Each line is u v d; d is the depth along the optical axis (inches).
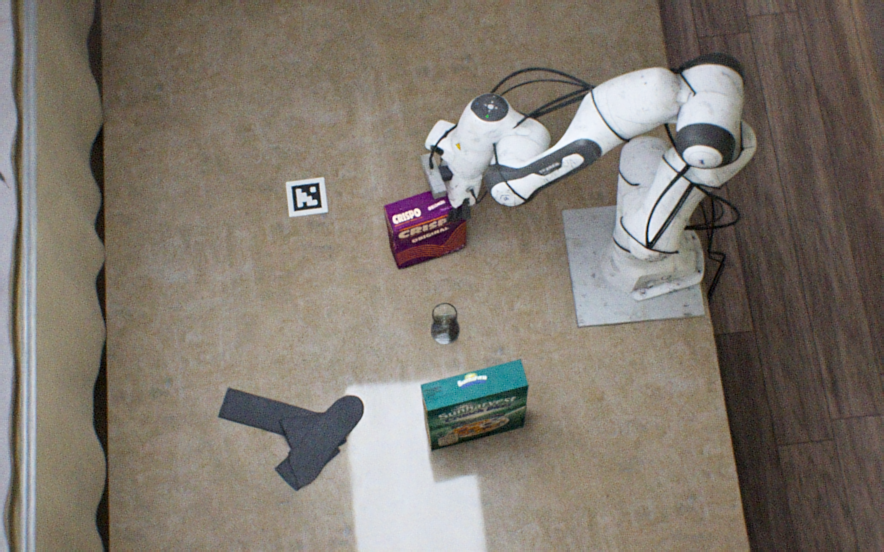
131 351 125.91
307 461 121.62
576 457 121.73
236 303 127.22
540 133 111.33
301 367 125.04
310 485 121.43
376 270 127.99
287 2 137.67
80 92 127.09
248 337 126.11
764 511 149.45
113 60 135.94
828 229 160.12
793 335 155.97
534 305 126.51
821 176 162.36
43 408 105.38
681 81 102.98
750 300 157.46
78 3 133.00
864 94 165.78
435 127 115.25
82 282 121.41
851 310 156.79
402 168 131.37
